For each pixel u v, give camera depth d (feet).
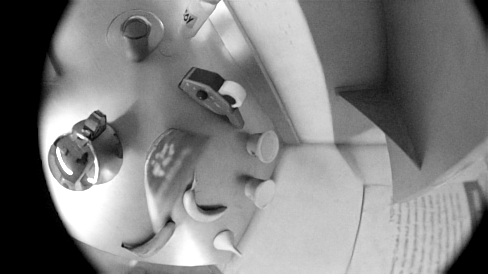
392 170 0.627
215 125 1.048
